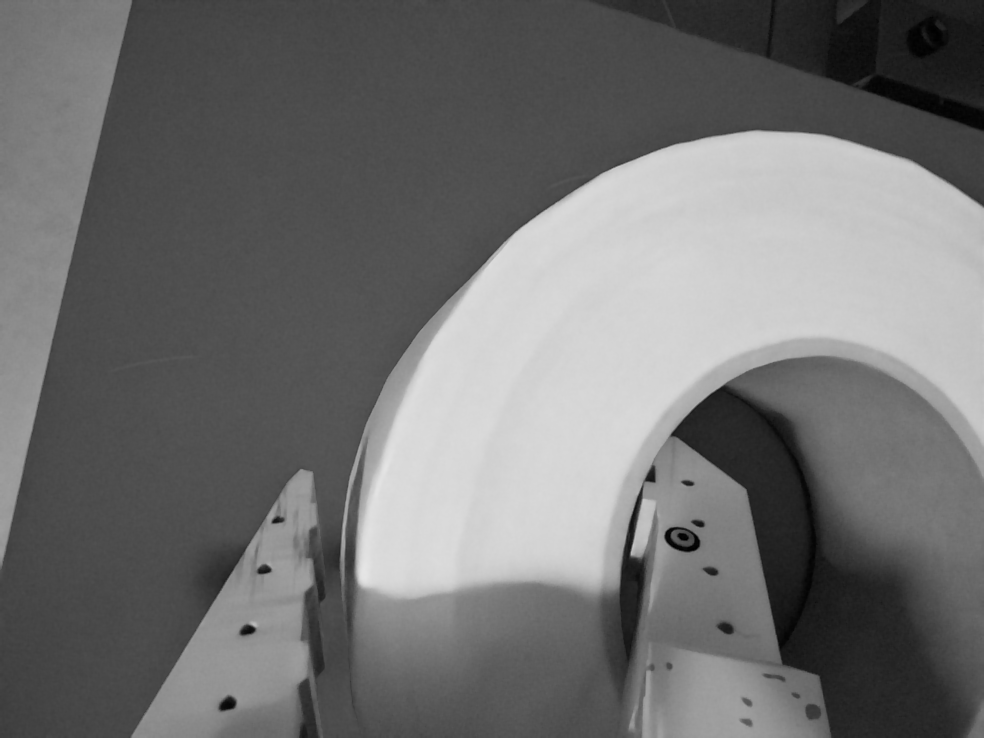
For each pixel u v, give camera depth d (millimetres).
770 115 183
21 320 184
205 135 145
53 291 187
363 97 155
